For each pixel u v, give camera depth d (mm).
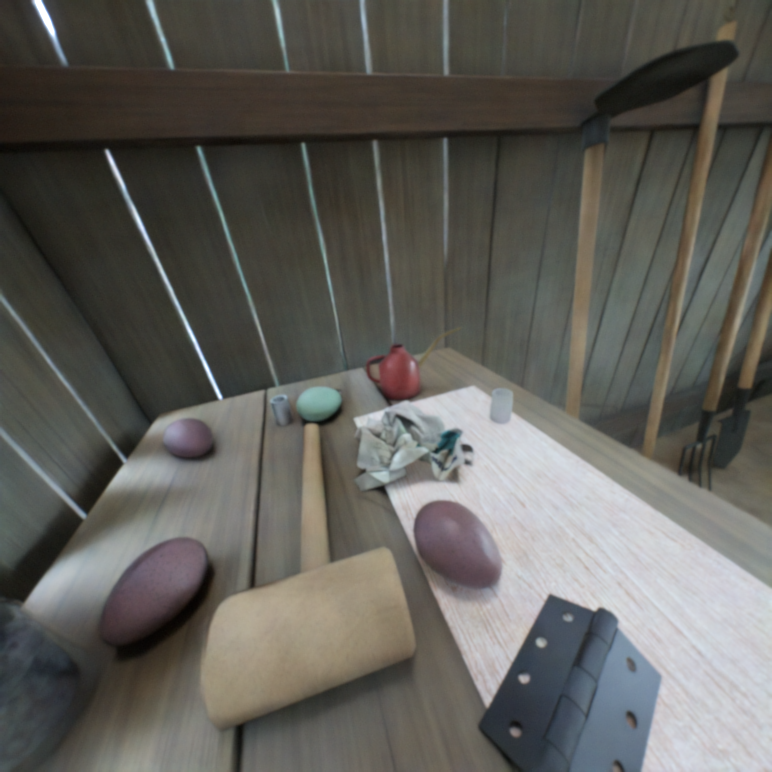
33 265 448
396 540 280
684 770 148
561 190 708
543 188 692
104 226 477
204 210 509
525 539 265
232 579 264
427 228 646
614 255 853
